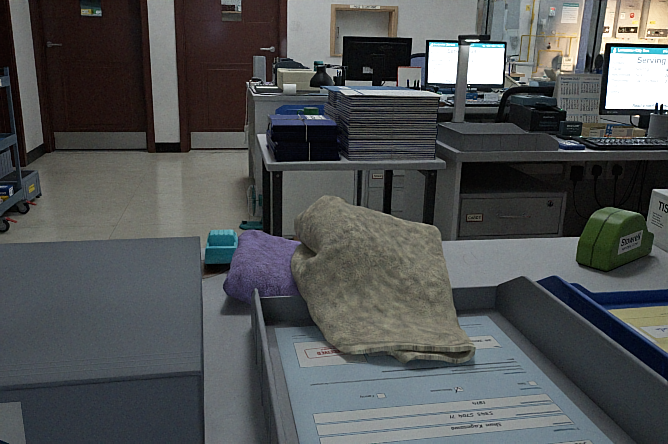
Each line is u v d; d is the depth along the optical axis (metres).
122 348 0.391
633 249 0.787
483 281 0.722
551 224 2.173
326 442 0.415
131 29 5.872
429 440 0.420
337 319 0.554
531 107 2.438
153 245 0.584
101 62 5.906
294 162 1.914
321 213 0.626
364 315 0.562
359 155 1.962
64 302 0.456
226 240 0.747
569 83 2.515
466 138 1.986
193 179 5.011
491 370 0.512
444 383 0.491
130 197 4.408
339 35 6.253
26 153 5.345
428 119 1.973
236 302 0.648
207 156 5.987
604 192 2.742
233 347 0.554
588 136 2.357
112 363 0.373
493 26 5.042
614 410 0.447
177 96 6.009
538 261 0.793
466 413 0.452
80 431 0.363
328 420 0.439
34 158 5.579
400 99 1.935
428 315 0.581
